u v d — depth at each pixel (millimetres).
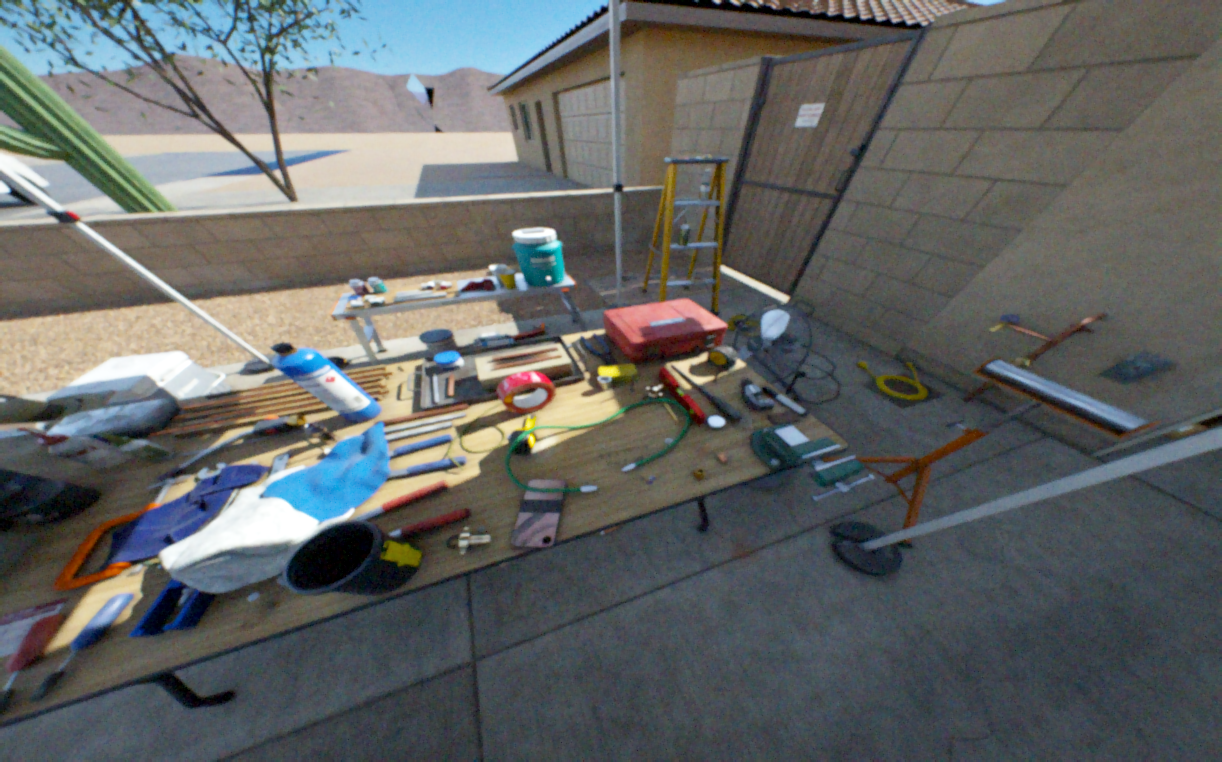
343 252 3080
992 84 1370
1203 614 1000
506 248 3535
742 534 1200
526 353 859
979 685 874
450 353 910
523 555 524
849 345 2238
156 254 2667
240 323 2512
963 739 797
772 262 2809
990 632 966
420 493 587
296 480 594
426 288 1881
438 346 2072
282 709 841
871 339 2220
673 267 3500
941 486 1359
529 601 1032
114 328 2443
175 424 751
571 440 710
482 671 899
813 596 1041
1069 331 1361
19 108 2918
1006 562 1121
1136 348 1279
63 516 565
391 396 828
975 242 1587
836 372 1992
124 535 531
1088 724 817
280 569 474
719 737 801
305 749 787
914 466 1152
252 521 498
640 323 940
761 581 1076
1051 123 1274
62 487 563
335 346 2244
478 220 3232
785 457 641
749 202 2805
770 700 852
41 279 2566
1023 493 673
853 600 1032
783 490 1345
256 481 629
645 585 1067
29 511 533
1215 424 1486
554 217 3445
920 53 1529
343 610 461
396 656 925
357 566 500
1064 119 1244
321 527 527
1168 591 1050
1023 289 1497
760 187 2650
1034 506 1286
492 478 634
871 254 2031
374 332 2054
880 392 1835
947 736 801
